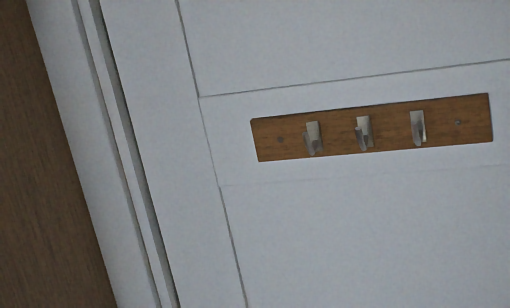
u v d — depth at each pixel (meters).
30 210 0.964
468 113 0.907
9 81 0.946
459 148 0.939
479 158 0.936
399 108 0.929
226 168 1.048
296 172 1.018
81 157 1.064
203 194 1.076
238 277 1.114
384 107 0.935
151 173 1.088
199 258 1.121
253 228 1.084
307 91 0.969
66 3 0.977
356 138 0.961
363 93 0.948
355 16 0.923
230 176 1.051
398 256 1.032
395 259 1.036
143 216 1.094
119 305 1.150
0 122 0.921
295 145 0.990
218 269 1.119
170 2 0.977
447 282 1.026
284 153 0.999
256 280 1.117
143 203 1.086
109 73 1.023
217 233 1.094
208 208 1.082
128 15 1.002
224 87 1.011
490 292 1.013
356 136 0.960
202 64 1.007
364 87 0.945
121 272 1.124
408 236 1.016
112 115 1.043
